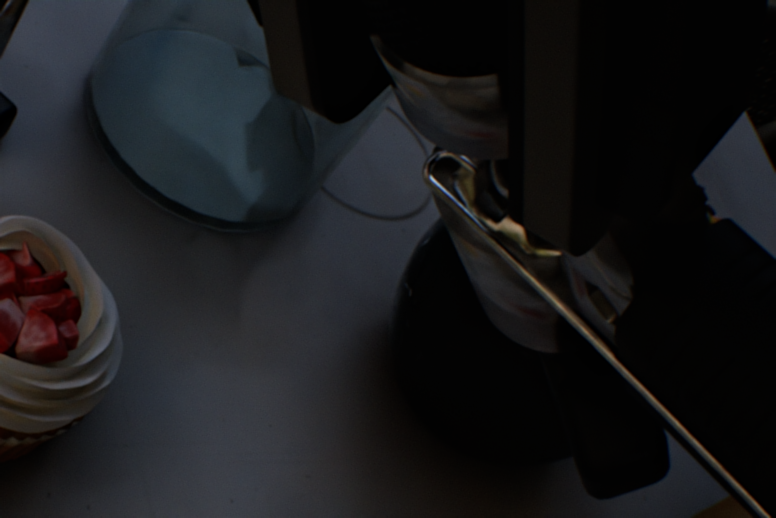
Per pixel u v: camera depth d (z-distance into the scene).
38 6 0.533
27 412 0.396
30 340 0.393
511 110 0.117
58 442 0.440
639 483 0.198
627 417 0.192
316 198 0.540
